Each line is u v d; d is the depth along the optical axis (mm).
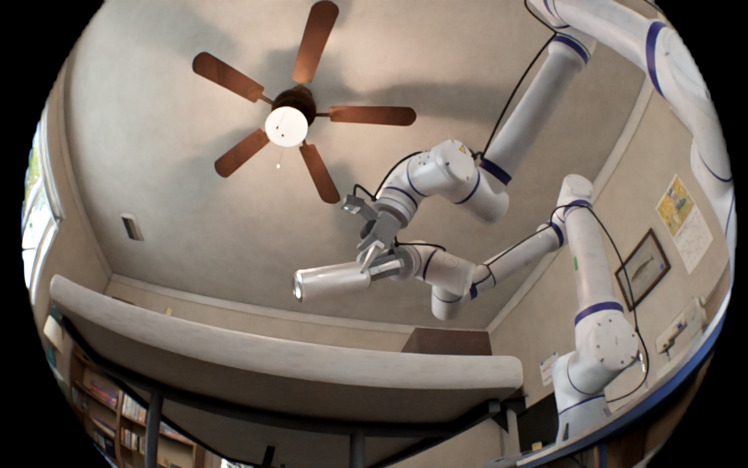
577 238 963
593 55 1611
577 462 1425
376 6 1533
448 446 2840
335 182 2361
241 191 2401
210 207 2504
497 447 2870
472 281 996
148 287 3261
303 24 1592
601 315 731
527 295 3179
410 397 412
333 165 2262
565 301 2568
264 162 2231
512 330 3326
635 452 1069
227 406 465
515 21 1544
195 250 2863
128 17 1308
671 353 1280
